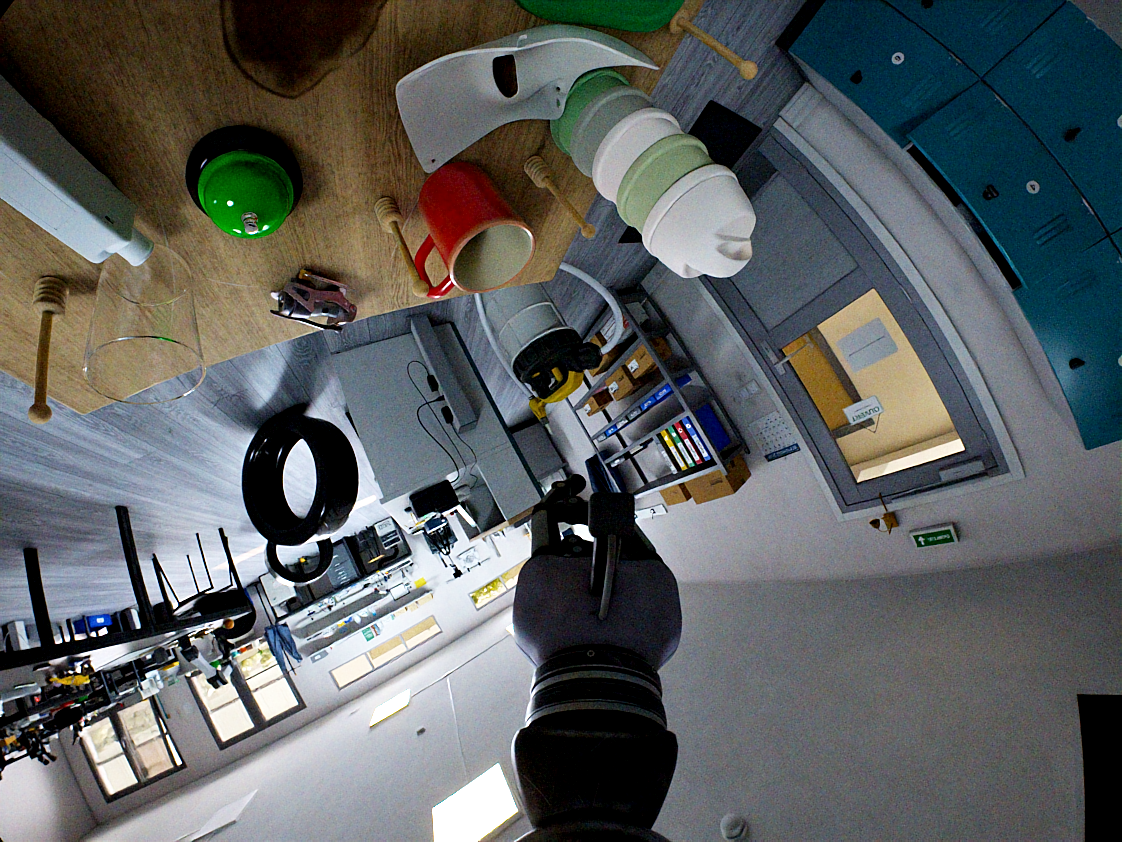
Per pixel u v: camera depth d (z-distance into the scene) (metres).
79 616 1.481
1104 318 0.400
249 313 0.235
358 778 2.109
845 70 0.670
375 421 1.270
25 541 0.697
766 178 1.408
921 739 0.708
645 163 0.190
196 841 1.401
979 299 0.891
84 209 0.075
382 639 4.958
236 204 0.131
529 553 6.653
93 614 1.626
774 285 1.644
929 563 1.339
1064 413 0.596
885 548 1.545
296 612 4.028
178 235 0.144
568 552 0.236
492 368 2.386
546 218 0.350
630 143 0.195
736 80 0.930
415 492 1.289
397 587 5.412
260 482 1.452
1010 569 0.957
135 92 0.072
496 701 2.745
